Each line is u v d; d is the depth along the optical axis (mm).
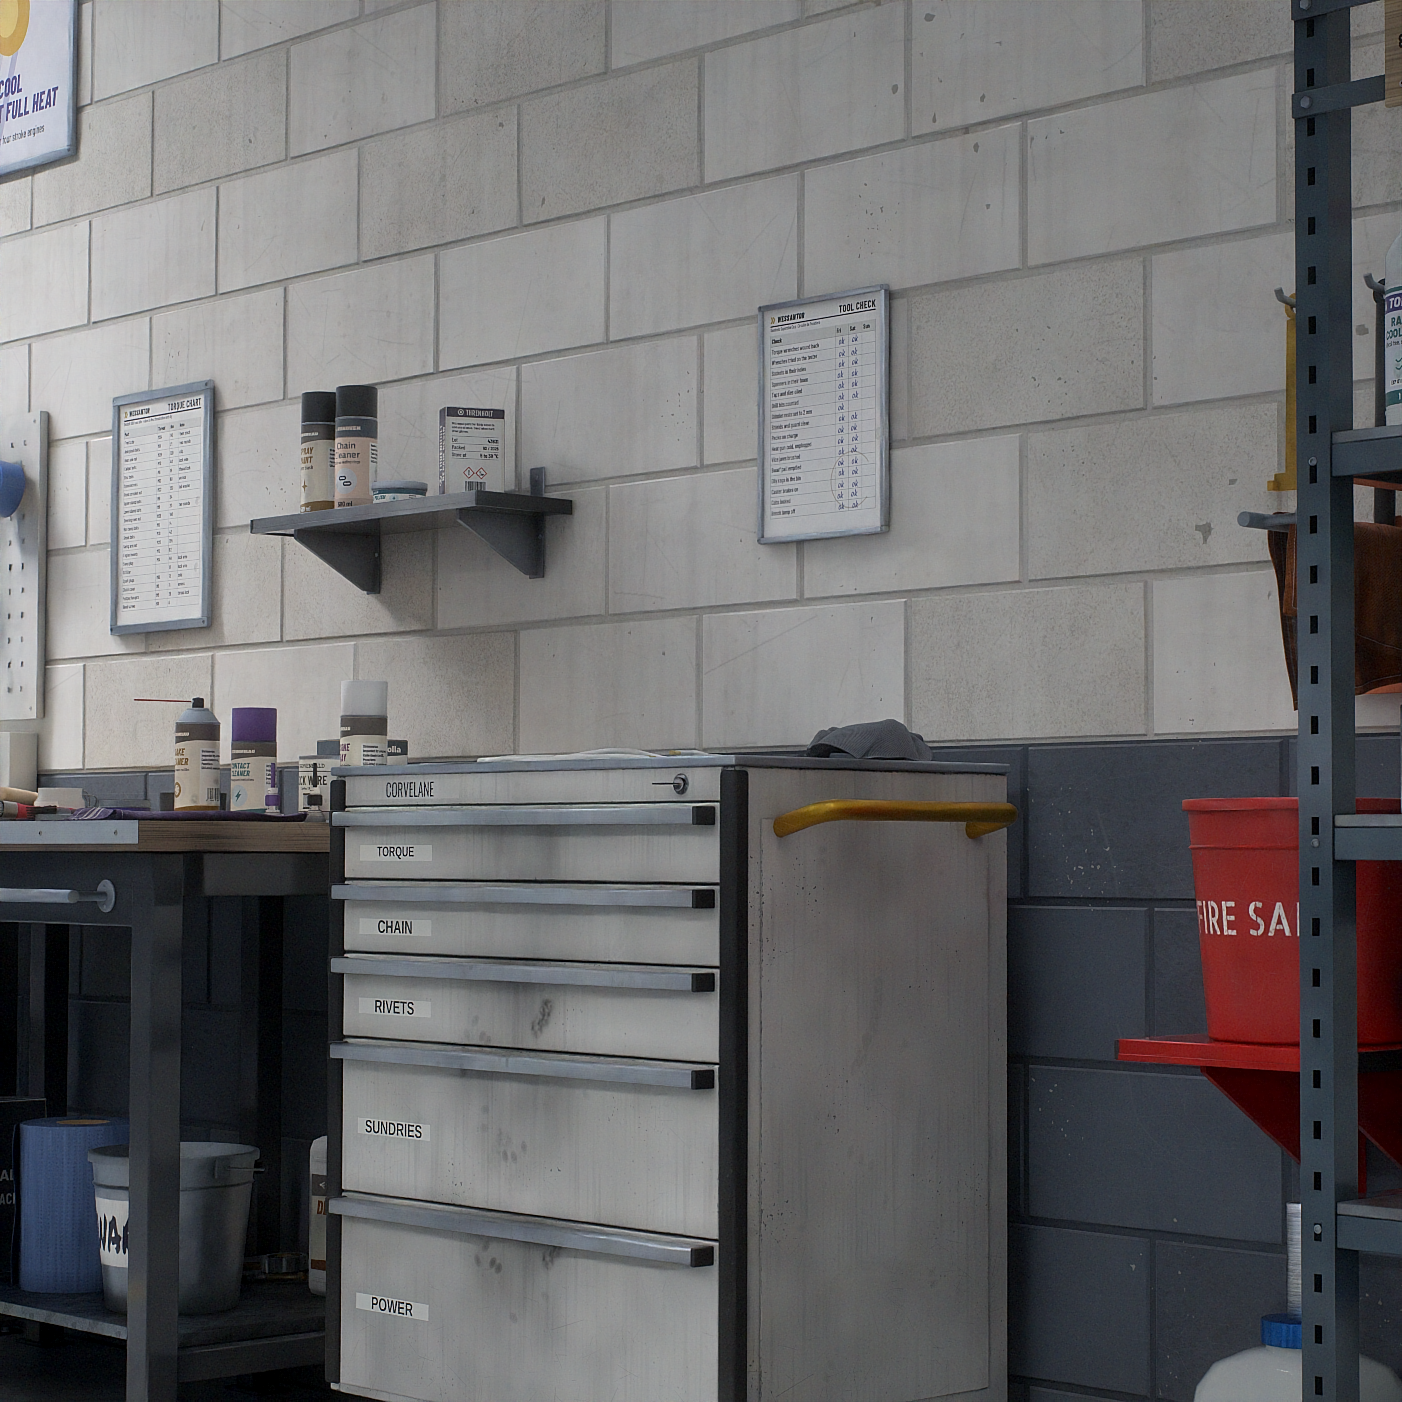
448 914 3888
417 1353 3903
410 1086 3932
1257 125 3681
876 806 3554
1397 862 3269
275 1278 4600
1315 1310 3047
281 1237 5031
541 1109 3745
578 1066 3652
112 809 4377
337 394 4778
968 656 3986
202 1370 4098
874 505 4105
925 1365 3702
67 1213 4492
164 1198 4055
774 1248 3536
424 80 4861
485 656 4702
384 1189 3964
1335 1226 3035
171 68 5387
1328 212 3082
